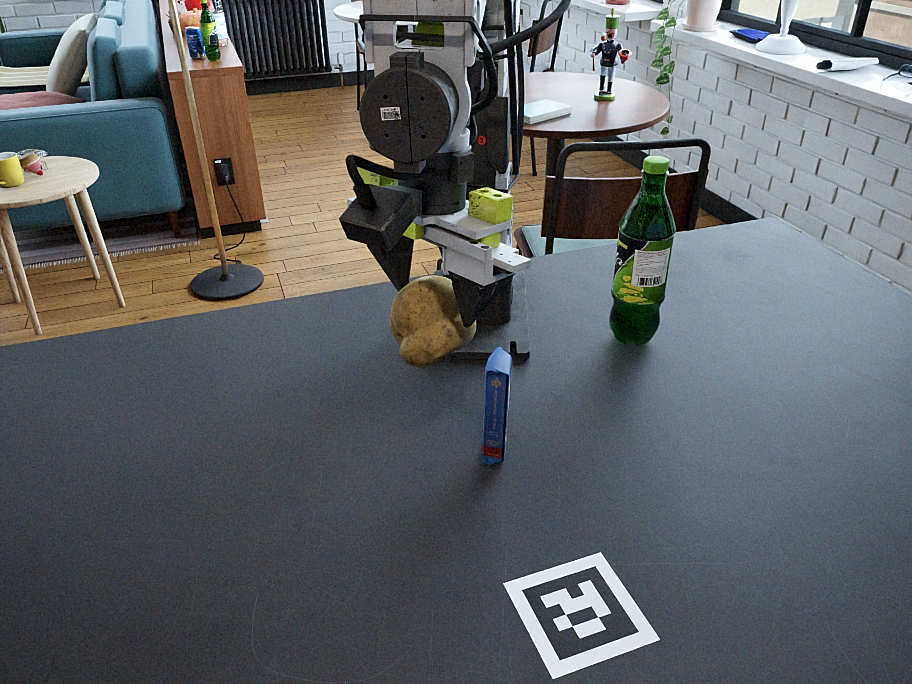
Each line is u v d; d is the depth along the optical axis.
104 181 3.031
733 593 0.609
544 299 1.015
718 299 1.012
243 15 5.059
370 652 0.566
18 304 2.832
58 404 0.827
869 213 2.661
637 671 0.551
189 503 0.699
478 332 0.927
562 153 1.739
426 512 0.687
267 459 0.749
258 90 5.317
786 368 0.875
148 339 0.938
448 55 0.516
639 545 0.652
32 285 2.959
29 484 0.721
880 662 0.556
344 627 0.585
